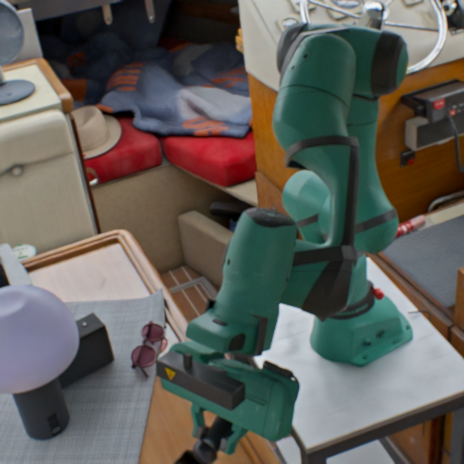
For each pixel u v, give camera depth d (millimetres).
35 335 1134
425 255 2052
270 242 965
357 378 1551
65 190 2163
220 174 2731
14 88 2169
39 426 1262
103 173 2860
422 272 1990
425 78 2193
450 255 2041
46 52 3597
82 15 3679
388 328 1603
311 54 1124
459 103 2116
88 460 1238
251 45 2163
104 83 3180
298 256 1043
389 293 1763
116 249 1742
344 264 1040
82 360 1371
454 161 2401
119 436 1272
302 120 1095
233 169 2734
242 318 970
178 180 3028
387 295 1758
